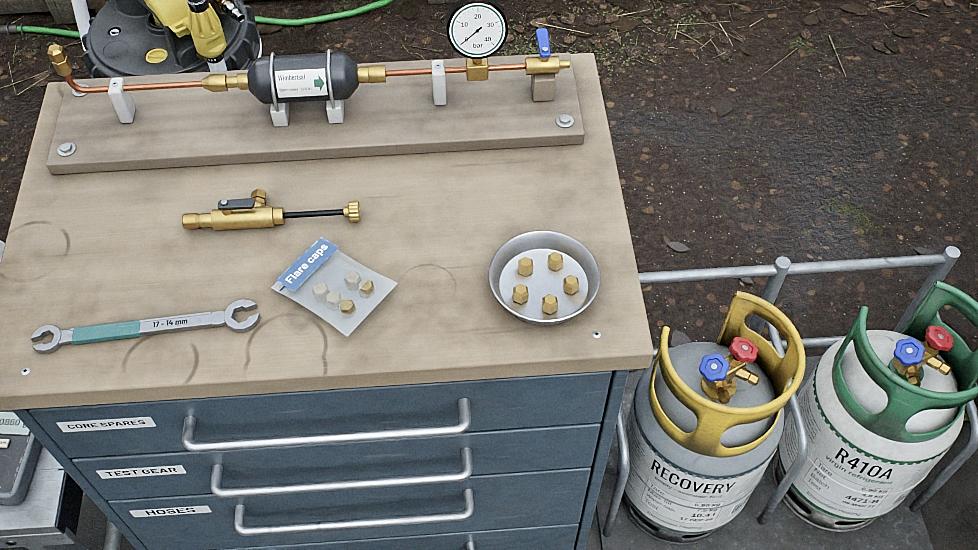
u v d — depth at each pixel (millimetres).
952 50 2408
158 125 1052
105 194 1019
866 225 2088
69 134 1044
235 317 932
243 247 980
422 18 2467
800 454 1473
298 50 2398
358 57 2384
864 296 1982
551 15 2475
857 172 2175
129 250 977
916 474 1463
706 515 1524
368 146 1036
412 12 2474
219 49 1410
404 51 2397
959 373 1449
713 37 2430
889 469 1437
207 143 1037
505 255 958
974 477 1754
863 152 2209
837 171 2176
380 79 1032
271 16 2468
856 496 1531
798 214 2105
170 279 957
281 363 903
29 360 903
